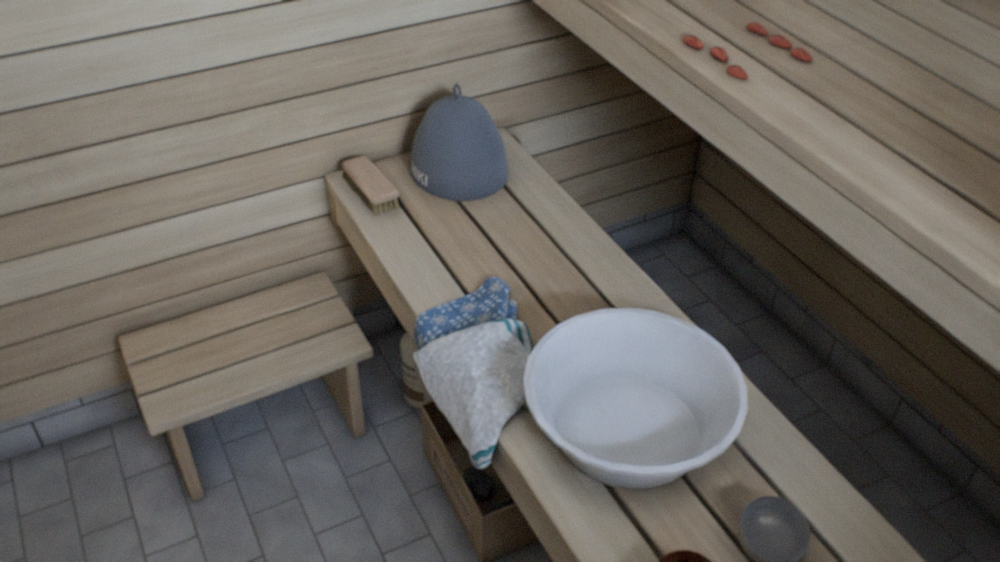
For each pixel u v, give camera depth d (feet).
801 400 6.948
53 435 6.518
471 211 5.936
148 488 6.282
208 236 6.114
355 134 6.177
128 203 5.703
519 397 4.629
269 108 5.769
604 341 4.761
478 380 4.716
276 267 6.531
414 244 5.673
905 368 6.464
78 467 6.407
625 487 4.306
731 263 7.979
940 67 4.356
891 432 6.726
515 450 4.493
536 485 4.340
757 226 7.466
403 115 6.281
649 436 4.551
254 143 5.865
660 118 7.439
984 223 3.452
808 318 7.282
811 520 4.216
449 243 5.684
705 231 8.184
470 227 5.806
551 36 6.455
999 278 3.217
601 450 4.483
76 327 6.057
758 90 4.174
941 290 3.426
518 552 5.946
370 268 5.867
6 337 5.856
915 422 6.574
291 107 5.836
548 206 5.981
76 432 6.597
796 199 3.988
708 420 4.515
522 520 5.767
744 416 4.219
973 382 5.966
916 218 3.471
